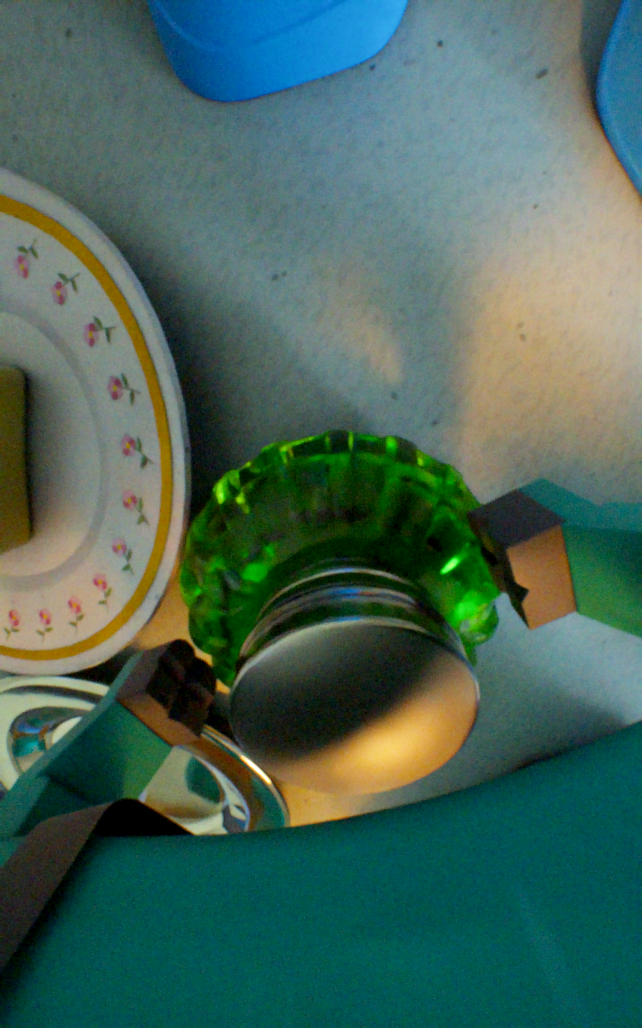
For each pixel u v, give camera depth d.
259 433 0.085
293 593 0.050
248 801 0.114
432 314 0.076
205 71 0.054
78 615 0.089
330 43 0.052
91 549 0.087
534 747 0.122
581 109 0.059
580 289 0.073
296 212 0.069
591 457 0.086
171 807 0.135
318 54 0.054
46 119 0.061
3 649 0.091
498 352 0.078
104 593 0.086
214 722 0.117
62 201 0.053
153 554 0.079
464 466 0.087
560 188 0.065
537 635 0.104
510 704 0.113
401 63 0.057
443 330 0.077
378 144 0.064
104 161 0.064
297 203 0.069
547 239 0.069
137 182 0.066
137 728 0.061
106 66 0.058
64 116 0.060
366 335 0.078
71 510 0.087
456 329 0.077
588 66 0.057
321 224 0.070
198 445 0.086
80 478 0.084
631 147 0.060
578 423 0.083
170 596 0.100
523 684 0.110
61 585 0.090
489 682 0.110
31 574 0.093
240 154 0.065
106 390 0.073
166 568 0.079
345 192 0.068
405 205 0.068
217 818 0.135
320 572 0.053
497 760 0.124
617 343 0.076
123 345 0.066
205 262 0.073
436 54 0.057
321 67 0.056
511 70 0.057
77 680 0.096
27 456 0.083
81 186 0.066
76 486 0.085
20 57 0.058
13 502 0.078
